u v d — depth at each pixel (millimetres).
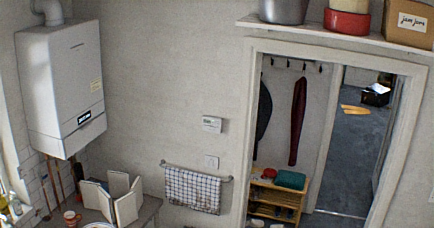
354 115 5967
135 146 2276
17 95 1747
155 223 2469
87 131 1981
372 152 4788
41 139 1835
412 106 1567
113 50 2059
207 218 2301
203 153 2111
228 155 2056
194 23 1824
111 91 2177
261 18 1508
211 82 1919
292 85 3168
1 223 1747
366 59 1573
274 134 3411
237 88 1880
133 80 2088
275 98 3271
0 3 1488
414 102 1555
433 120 1561
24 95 1758
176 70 1964
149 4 1869
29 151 1894
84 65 1858
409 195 1751
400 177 1735
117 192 2319
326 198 3830
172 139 2151
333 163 4520
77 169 2193
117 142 2319
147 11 1889
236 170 2056
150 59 1995
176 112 2068
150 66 2012
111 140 2332
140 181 2235
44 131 1799
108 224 2049
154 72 2018
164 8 1849
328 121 3155
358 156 4686
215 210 2148
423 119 1581
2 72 1610
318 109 3164
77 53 1781
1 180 1889
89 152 2456
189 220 2365
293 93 3192
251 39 1737
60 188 2145
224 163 2087
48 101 1701
